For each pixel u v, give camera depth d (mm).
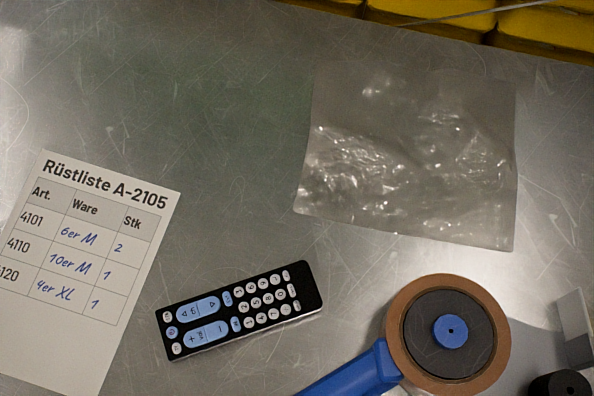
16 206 724
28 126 754
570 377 611
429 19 866
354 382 621
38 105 761
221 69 773
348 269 699
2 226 718
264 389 663
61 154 743
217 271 700
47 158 741
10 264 705
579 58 885
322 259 702
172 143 745
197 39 786
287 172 733
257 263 702
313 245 707
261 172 733
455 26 901
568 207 717
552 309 684
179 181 731
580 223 711
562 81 762
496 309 631
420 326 624
